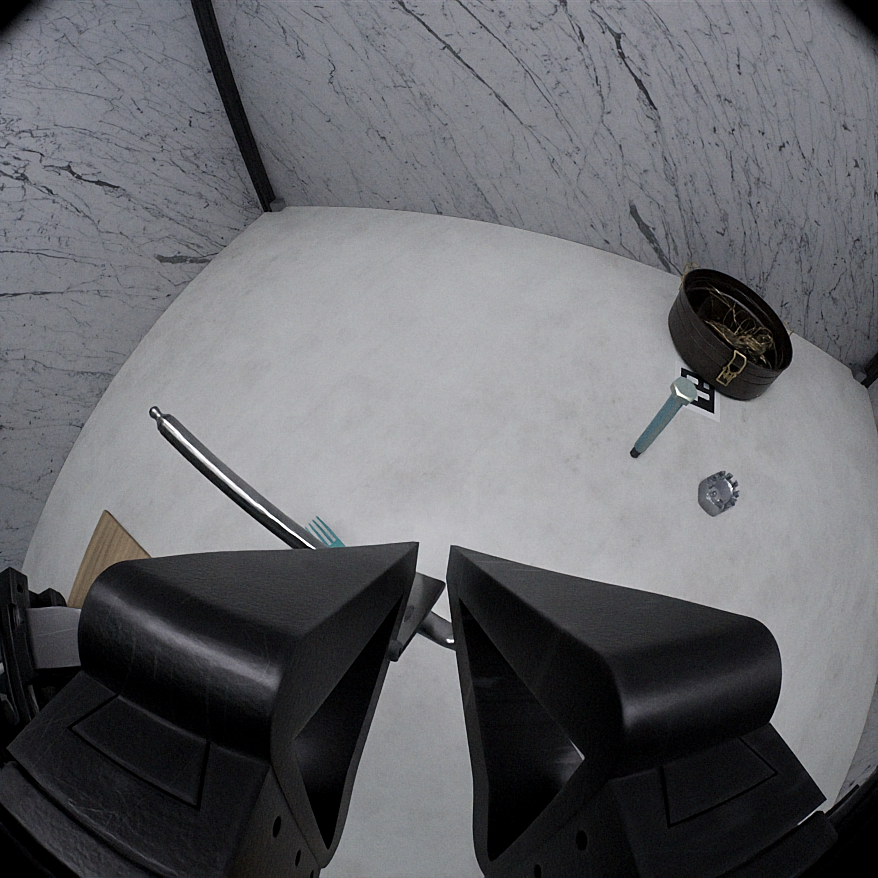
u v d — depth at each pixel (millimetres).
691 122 316
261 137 603
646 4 183
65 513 427
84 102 226
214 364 537
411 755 276
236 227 729
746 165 318
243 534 401
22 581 67
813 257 351
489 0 264
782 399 424
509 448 428
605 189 493
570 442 425
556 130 437
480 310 535
